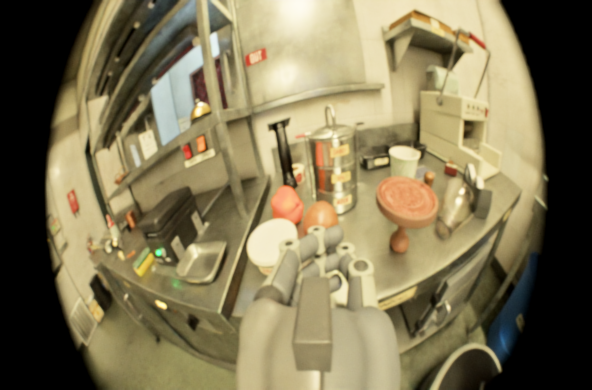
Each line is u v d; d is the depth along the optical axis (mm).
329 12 446
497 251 422
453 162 374
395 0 389
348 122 657
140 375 395
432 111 446
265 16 460
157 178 793
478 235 160
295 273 125
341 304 203
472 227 183
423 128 536
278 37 499
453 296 340
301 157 690
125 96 334
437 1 301
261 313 73
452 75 359
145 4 205
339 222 354
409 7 384
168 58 344
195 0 218
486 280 454
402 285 188
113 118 359
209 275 261
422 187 214
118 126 422
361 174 517
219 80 1792
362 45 517
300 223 387
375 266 236
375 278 218
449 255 179
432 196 185
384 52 514
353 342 52
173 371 579
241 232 409
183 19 256
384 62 533
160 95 1543
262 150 721
